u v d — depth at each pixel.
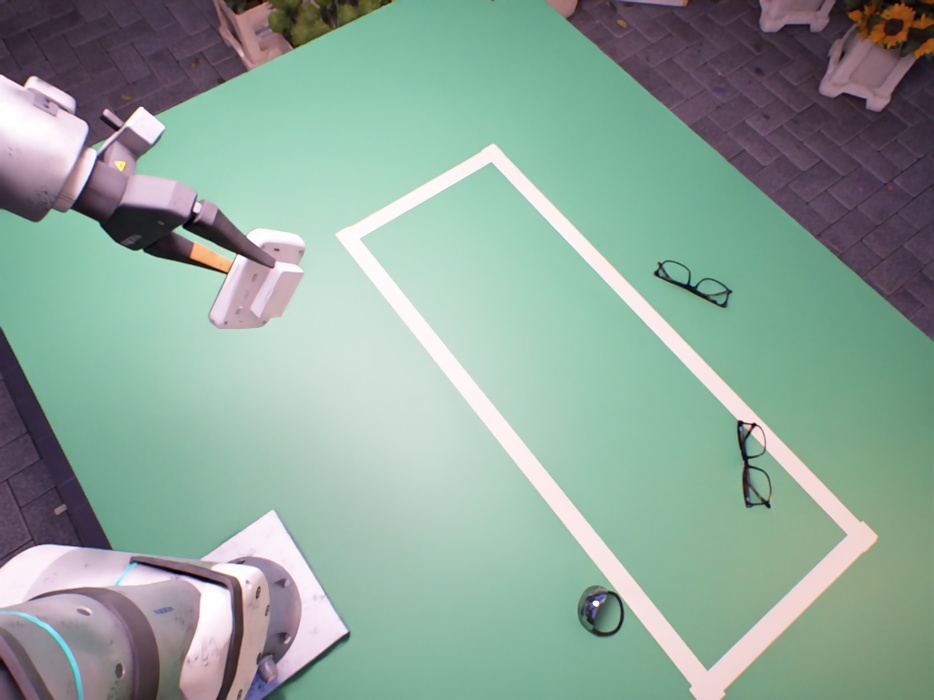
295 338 1.012
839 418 0.977
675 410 0.976
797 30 2.646
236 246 0.578
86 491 0.905
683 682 0.822
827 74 2.472
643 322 1.038
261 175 1.144
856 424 0.974
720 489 0.927
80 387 0.970
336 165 1.158
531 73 1.264
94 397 0.964
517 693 0.812
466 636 0.839
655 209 1.133
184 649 0.399
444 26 1.314
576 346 1.018
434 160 1.168
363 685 0.812
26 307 1.024
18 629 0.286
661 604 0.860
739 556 0.889
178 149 1.165
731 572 0.880
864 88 2.410
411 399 0.974
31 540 1.743
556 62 1.278
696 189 1.154
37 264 1.057
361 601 0.853
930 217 2.263
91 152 0.507
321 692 0.808
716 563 0.884
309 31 1.916
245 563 0.827
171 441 0.938
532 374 0.996
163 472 0.919
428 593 0.859
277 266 0.647
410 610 0.850
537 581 0.869
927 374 1.011
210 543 0.880
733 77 2.525
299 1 1.895
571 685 0.818
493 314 1.038
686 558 0.886
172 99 2.410
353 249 1.084
